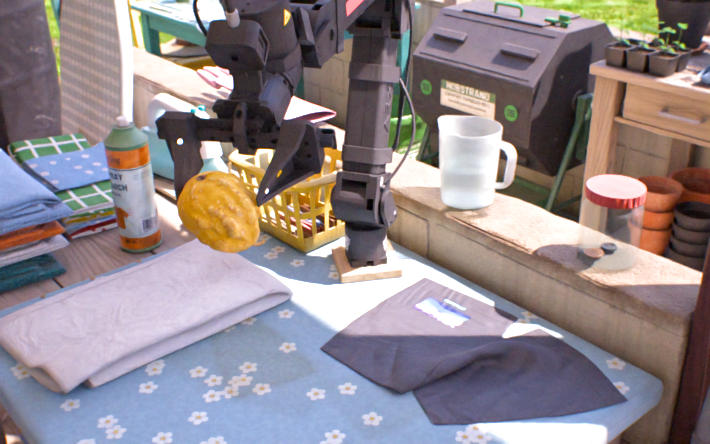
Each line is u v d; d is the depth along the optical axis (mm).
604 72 2255
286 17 761
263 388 948
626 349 990
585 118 2631
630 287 982
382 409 910
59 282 1198
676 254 2324
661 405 975
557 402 910
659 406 978
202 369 984
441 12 2864
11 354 1006
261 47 720
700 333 912
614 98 2281
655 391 936
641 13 6371
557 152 2691
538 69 2505
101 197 1355
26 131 2399
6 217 1141
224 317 1059
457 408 905
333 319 1074
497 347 965
